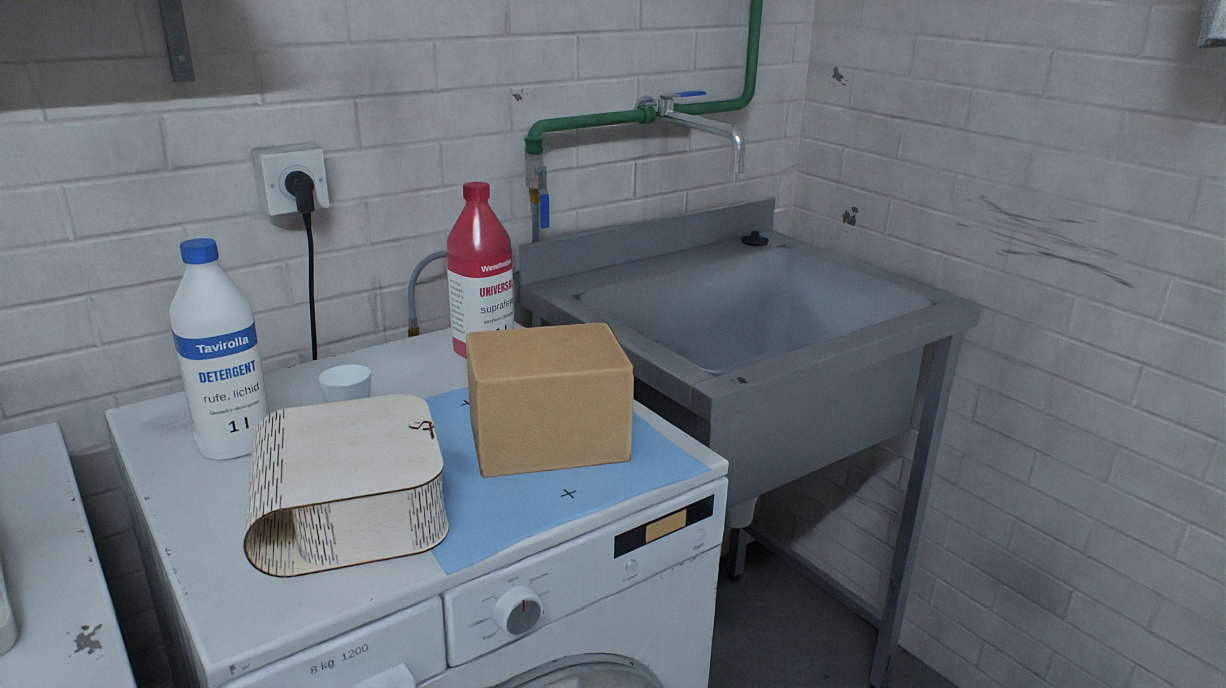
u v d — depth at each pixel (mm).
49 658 749
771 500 2211
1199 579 1395
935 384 1522
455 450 1065
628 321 1558
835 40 1723
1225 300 1272
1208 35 1077
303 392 1194
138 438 1077
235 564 865
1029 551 1636
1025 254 1506
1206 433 1336
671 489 1013
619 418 1020
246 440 1037
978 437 1669
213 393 995
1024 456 1598
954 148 1568
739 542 2095
